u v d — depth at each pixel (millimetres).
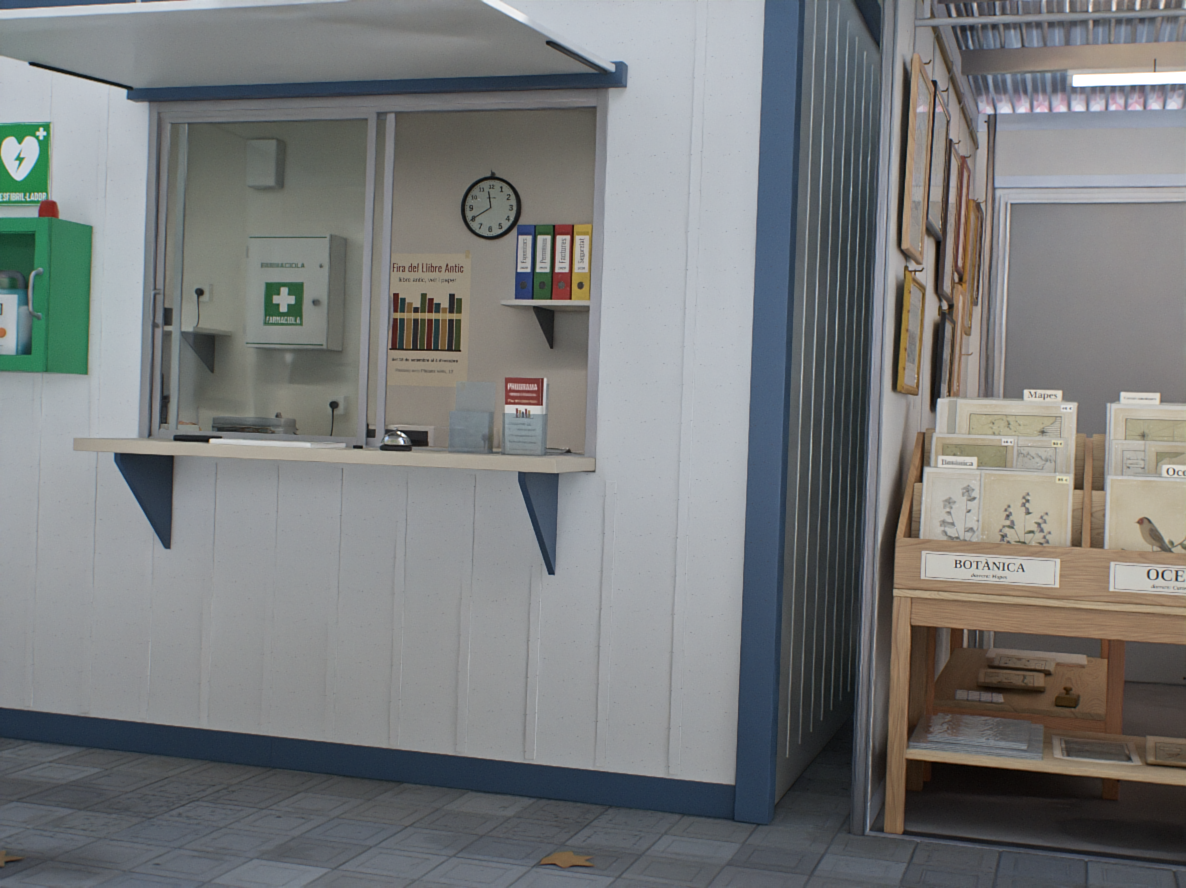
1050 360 6655
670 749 4078
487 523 4235
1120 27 5533
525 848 3687
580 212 6833
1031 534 3938
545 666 4185
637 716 4109
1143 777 3780
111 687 4589
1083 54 5661
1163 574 3746
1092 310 6603
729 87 4033
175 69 4137
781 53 3967
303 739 4394
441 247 7030
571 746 4163
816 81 4386
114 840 3629
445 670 4272
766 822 3981
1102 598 3789
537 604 4188
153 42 3728
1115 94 6466
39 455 4658
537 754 4192
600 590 4139
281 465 4421
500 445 6946
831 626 5053
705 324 4053
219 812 3915
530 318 6903
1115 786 4397
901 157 4099
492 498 4230
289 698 4414
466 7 3247
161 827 3756
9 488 4694
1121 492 3905
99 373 4595
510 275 6931
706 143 4052
